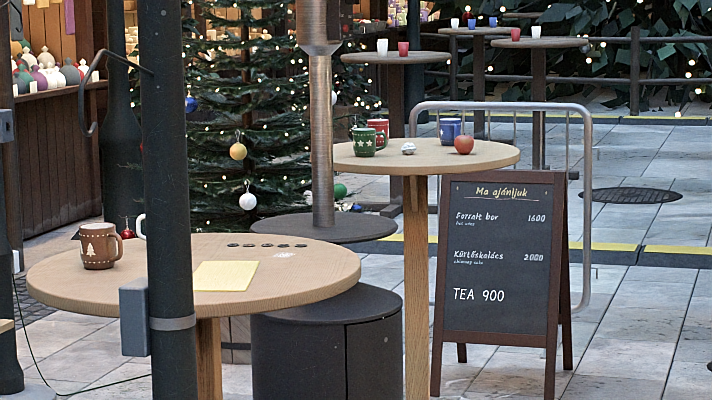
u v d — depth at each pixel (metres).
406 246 4.619
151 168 2.229
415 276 4.634
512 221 5.500
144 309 2.274
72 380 5.846
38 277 2.812
